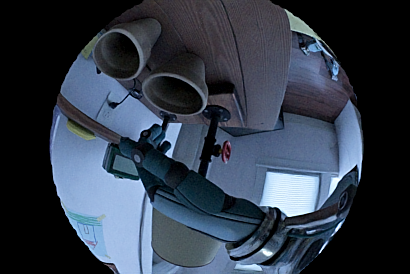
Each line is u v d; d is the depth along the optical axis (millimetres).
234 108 273
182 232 155
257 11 61
